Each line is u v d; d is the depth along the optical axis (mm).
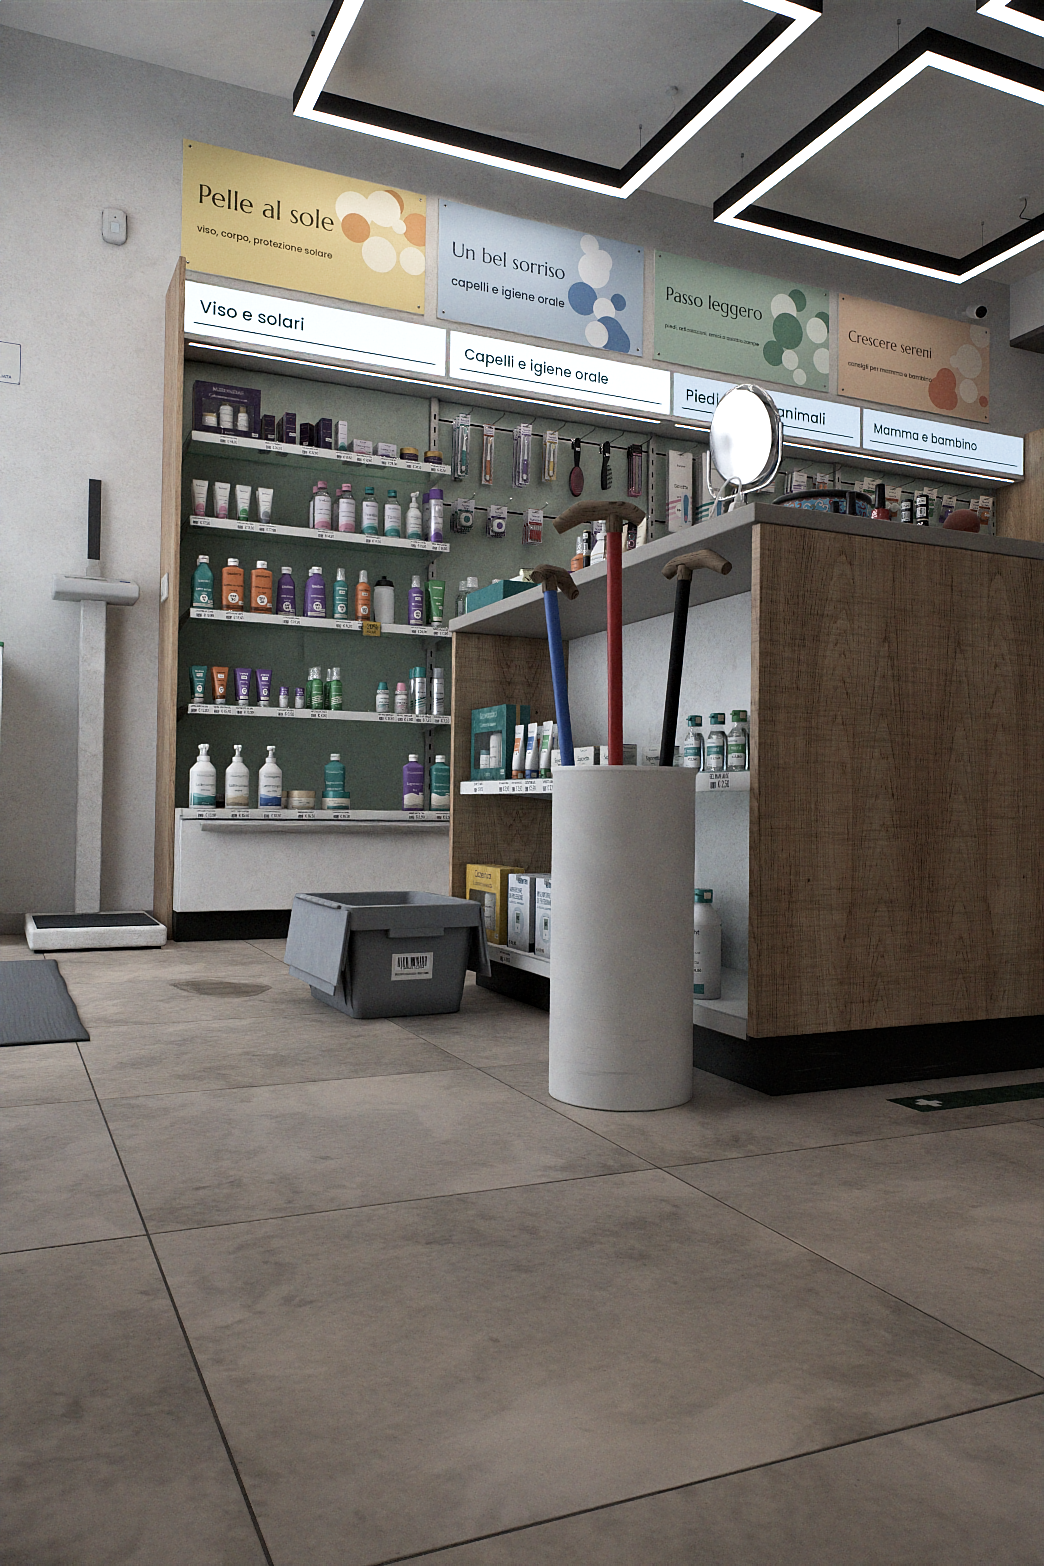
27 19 3926
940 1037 1973
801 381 5263
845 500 2219
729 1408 876
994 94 4265
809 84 4221
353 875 3949
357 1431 837
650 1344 979
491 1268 1136
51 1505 744
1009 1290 1100
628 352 4904
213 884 3762
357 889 3954
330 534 4109
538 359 4523
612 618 1721
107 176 4084
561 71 4165
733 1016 1844
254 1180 1392
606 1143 1564
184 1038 2224
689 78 4195
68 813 4002
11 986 2786
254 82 4252
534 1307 1048
